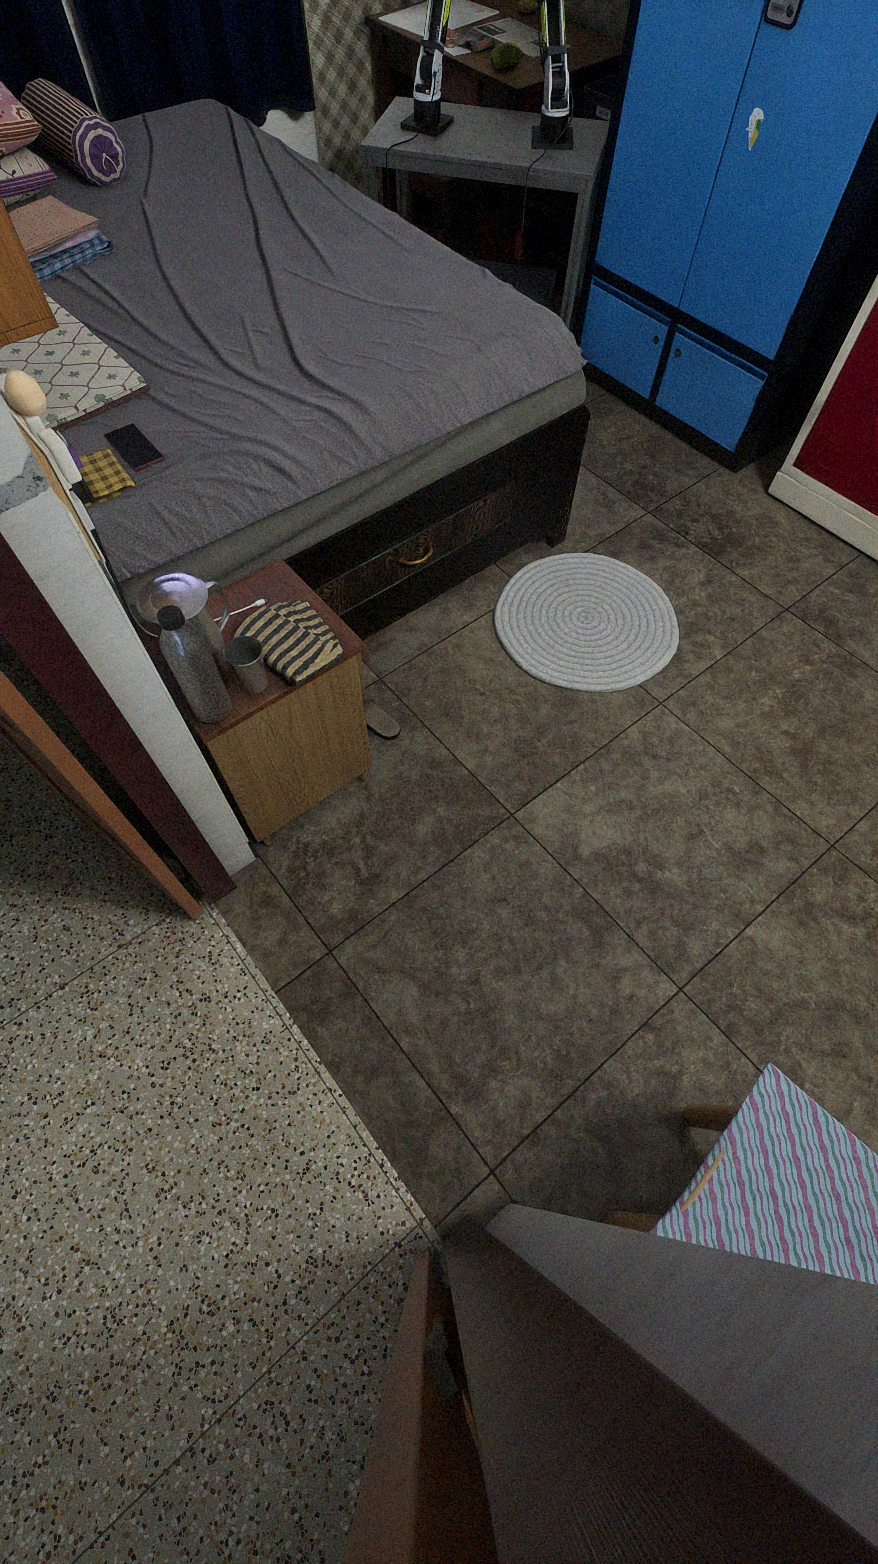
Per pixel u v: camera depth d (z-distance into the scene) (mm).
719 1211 1072
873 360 2104
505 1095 1573
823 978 1711
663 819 1923
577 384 1968
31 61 2361
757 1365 272
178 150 2377
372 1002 1672
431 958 1725
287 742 1593
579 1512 194
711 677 2172
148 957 1722
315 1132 1533
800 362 2376
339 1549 1223
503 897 1806
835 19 1782
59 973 1701
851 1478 195
